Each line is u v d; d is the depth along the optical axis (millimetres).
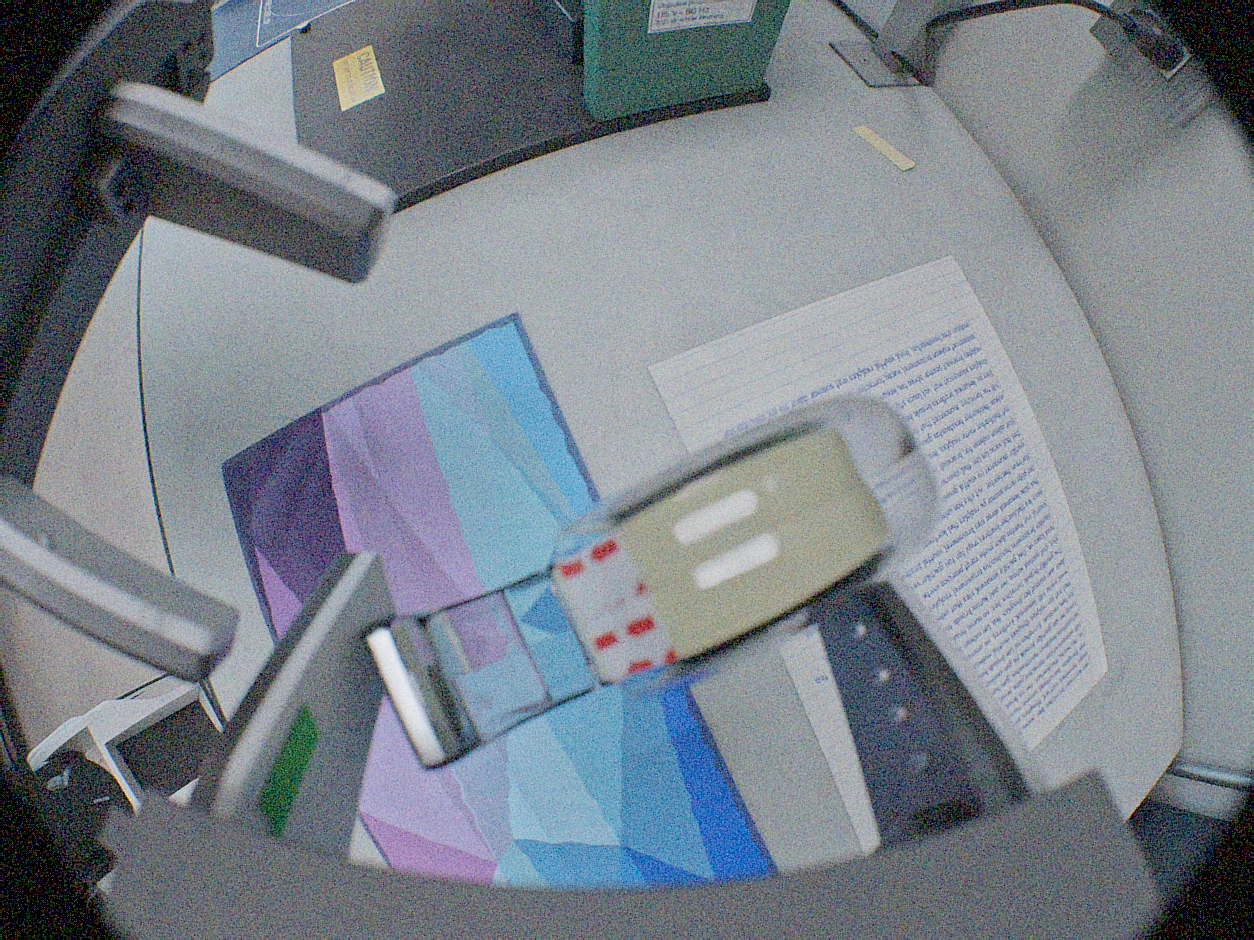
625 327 257
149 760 347
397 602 228
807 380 259
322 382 243
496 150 257
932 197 289
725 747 229
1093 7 88
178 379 237
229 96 273
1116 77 162
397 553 232
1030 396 271
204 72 63
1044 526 257
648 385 253
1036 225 304
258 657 219
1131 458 273
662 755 225
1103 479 267
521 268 259
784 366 259
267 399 240
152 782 333
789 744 231
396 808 211
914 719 63
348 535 231
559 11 242
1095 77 178
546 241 262
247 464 232
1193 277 184
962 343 271
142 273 245
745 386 256
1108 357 288
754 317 263
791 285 268
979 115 296
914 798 58
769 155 282
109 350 1107
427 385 245
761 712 233
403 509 235
